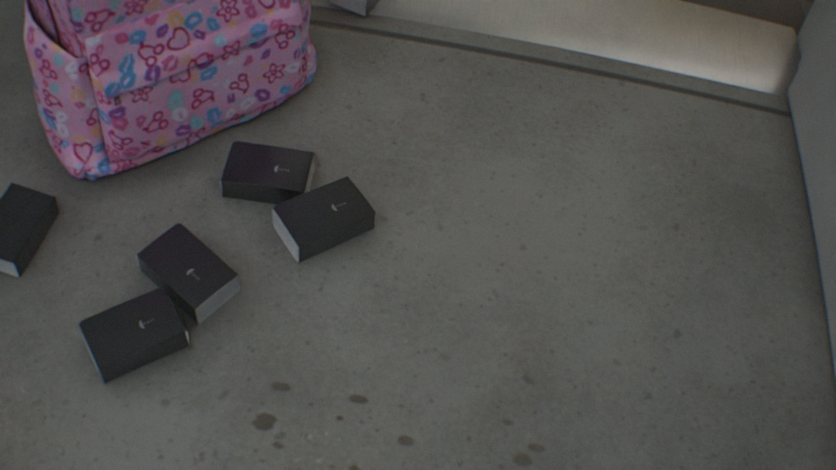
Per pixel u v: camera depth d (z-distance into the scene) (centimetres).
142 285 101.5
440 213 111.8
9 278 100.1
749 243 113.9
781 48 138.6
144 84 98.9
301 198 106.8
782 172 122.3
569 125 123.1
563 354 101.5
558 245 110.6
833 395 101.1
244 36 103.3
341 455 91.8
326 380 96.8
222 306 101.0
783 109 130.4
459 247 109.0
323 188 108.1
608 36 134.8
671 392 99.7
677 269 110.2
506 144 119.8
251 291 102.6
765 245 113.9
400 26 132.0
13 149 111.6
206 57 102.0
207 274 99.3
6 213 101.3
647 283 108.5
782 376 102.2
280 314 101.1
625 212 114.8
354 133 118.4
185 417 92.5
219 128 114.4
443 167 116.3
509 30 133.4
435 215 111.5
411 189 113.6
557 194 115.5
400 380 97.7
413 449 93.0
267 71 109.9
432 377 98.3
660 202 116.4
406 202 112.3
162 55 98.7
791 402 100.1
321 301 102.7
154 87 101.0
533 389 98.5
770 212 117.5
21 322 96.9
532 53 131.2
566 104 125.5
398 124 120.0
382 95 123.0
